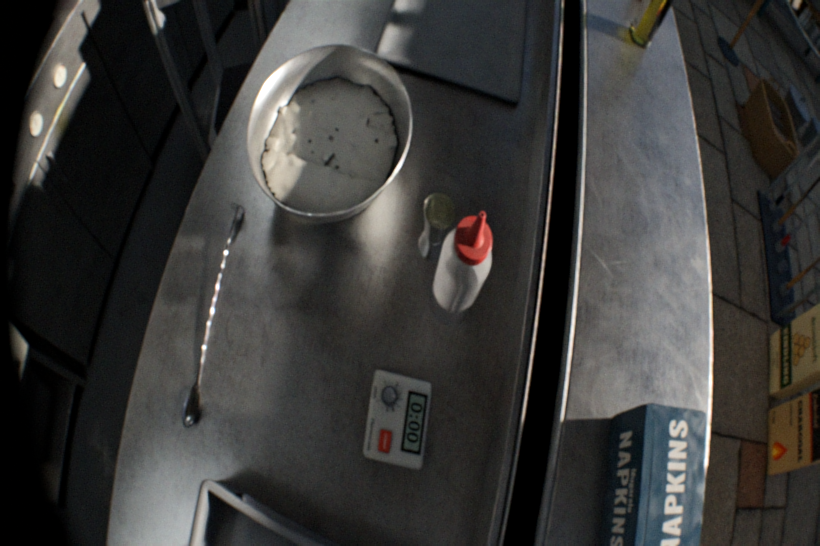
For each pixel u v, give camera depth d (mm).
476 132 749
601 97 709
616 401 531
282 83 613
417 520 531
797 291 2054
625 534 410
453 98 766
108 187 1209
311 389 563
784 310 1820
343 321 602
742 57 2829
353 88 663
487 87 771
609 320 568
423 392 565
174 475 476
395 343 606
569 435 506
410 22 803
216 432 513
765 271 2022
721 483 1545
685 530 396
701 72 2508
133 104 1257
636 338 566
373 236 652
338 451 543
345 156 617
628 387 540
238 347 559
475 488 558
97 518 1019
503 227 696
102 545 988
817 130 2594
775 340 1803
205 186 627
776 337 1799
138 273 1393
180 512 460
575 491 484
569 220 615
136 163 1382
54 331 942
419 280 642
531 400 520
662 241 631
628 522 412
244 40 1857
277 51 741
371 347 598
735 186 2184
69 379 1057
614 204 634
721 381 1717
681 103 765
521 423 508
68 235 988
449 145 729
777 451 1548
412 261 650
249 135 553
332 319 600
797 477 1614
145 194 1504
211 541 451
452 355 614
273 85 598
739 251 2013
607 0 831
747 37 3038
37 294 824
